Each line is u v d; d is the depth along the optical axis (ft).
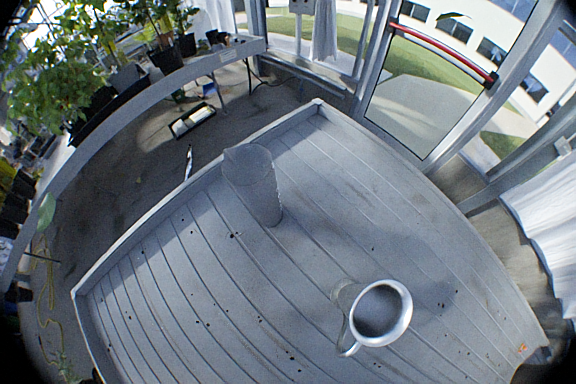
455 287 0.853
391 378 0.542
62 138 2.194
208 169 1.282
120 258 0.944
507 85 1.177
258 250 1.112
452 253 1.015
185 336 0.725
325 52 3.605
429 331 0.704
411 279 0.958
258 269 1.043
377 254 1.083
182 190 1.191
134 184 4.098
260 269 1.053
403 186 1.372
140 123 5.763
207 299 0.904
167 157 4.634
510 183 1.694
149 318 0.739
